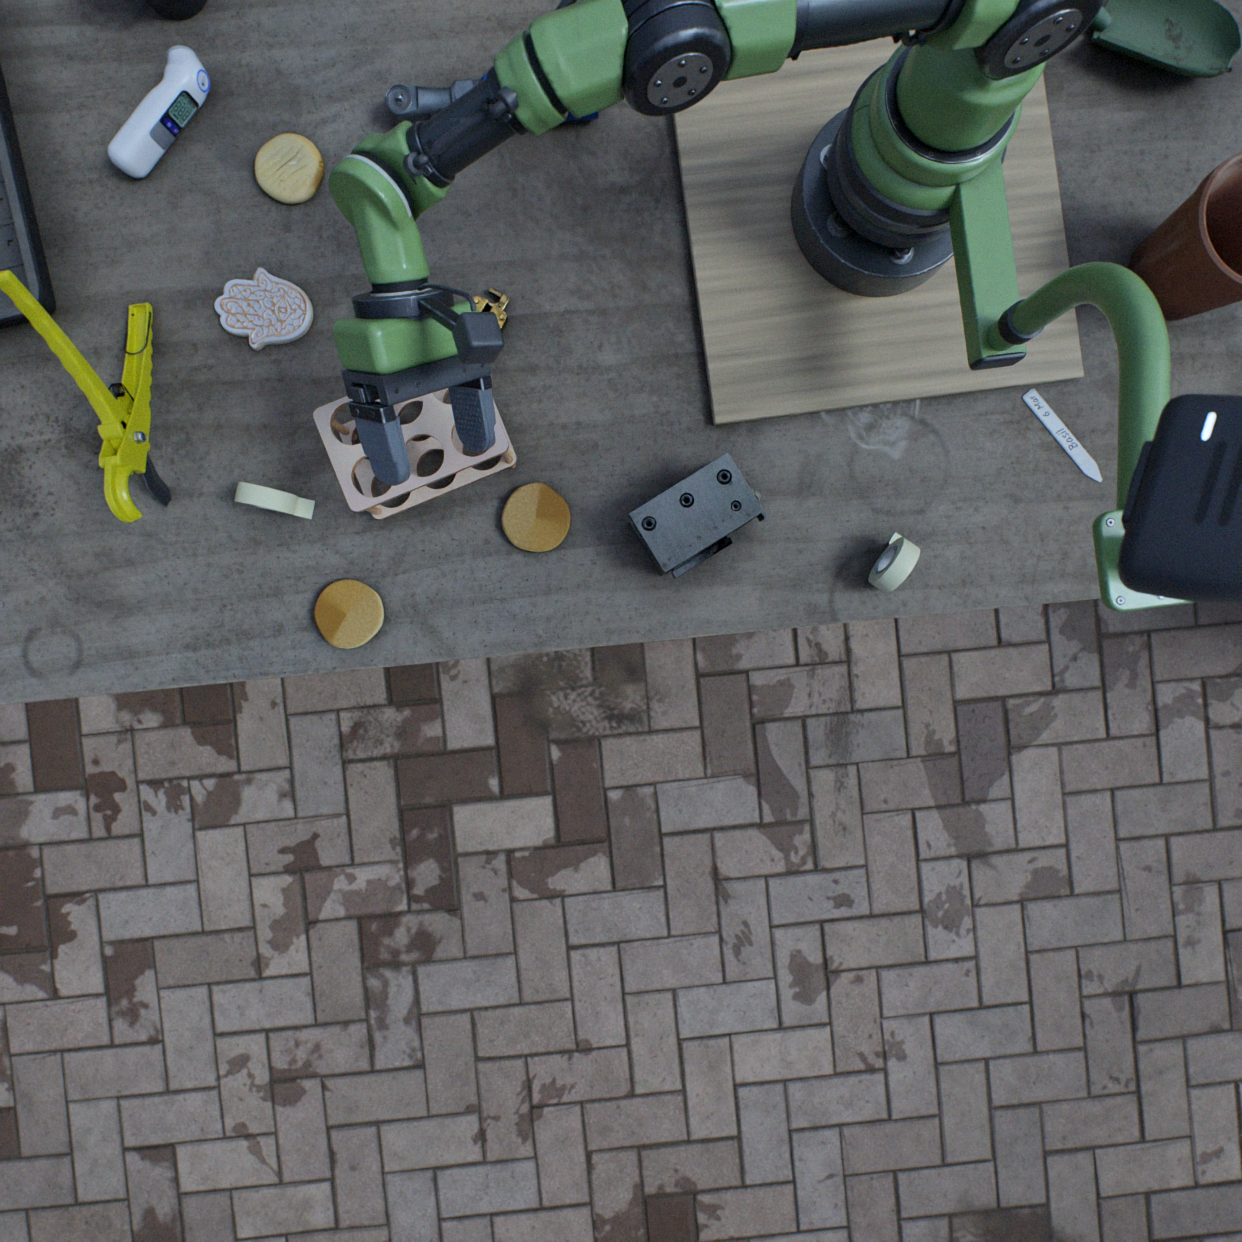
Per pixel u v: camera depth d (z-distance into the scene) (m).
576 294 0.759
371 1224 1.564
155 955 1.552
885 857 1.574
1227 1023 1.585
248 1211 1.559
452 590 0.759
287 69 0.754
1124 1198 1.586
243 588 0.756
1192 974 1.584
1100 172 0.766
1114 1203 1.584
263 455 0.755
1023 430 0.766
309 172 0.741
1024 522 0.767
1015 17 0.452
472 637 0.759
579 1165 1.568
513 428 0.759
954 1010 1.581
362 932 1.559
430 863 1.560
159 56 0.752
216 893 1.554
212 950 1.555
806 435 0.763
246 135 0.753
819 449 0.763
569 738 1.561
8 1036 1.553
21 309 0.589
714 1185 1.572
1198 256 0.659
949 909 1.576
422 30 0.755
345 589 0.744
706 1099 1.571
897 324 0.752
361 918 1.560
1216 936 1.585
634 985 1.567
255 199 0.754
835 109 0.750
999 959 1.578
